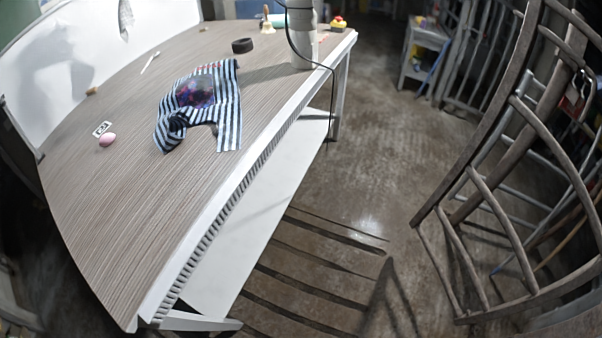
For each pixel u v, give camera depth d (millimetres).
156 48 1105
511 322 724
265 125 543
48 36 435
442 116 1975
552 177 1400
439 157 1625
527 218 1174
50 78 559
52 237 1173
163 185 439
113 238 356
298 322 980
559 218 1078
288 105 597
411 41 1747
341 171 1565
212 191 427
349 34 1007
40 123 583
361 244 1238
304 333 938
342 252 1208
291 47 637
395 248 1197
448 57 1619
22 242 1051
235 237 1042
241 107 596
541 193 1298
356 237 1260
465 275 1024
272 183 1234
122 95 740
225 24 1245
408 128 1845
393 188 1460
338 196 1440
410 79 2441
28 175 665
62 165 503
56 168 496
